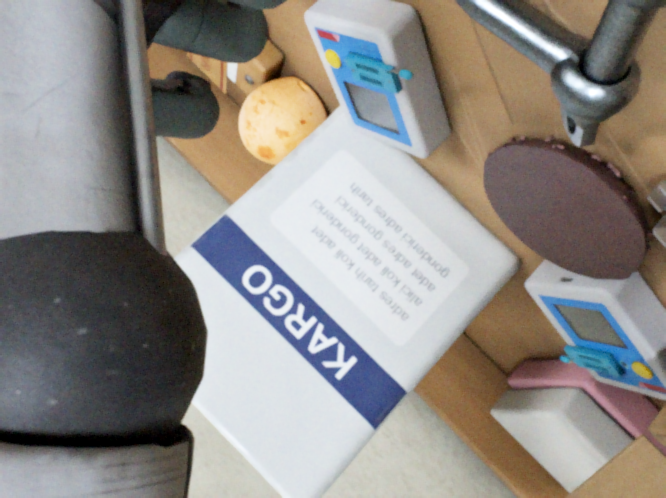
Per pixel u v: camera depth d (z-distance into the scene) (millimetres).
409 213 445
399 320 425
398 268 434
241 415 396
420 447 626
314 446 398
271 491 592
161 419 53
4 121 54
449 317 430
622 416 453
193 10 132
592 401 456
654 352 370
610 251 339
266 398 401
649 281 368
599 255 348
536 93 324
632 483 320
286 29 458
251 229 425
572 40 267
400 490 615
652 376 385
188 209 627
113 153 57
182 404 55
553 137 327
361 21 348
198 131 151
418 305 430
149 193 58
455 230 447
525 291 479
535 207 357
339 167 446
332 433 401
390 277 432
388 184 448
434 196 450
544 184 337
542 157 323
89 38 58
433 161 440
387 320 424
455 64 352
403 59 348
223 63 519
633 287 364
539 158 325
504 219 389
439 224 446
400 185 449
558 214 347
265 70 479
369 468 613
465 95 365
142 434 52
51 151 54
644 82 275
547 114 329
